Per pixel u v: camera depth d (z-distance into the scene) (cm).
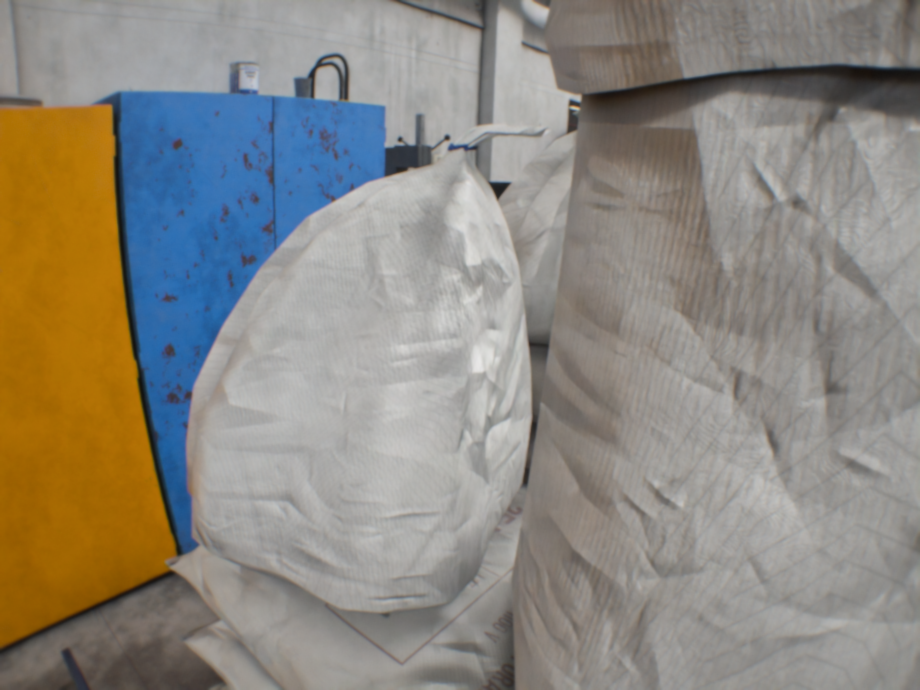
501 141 352.4
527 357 61.5
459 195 47.5
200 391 52.7
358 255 47.7
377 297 44.8
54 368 133.4
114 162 140.0
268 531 46.9
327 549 42.7
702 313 18.3
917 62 12.0
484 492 47.4
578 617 24.0
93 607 157.8
